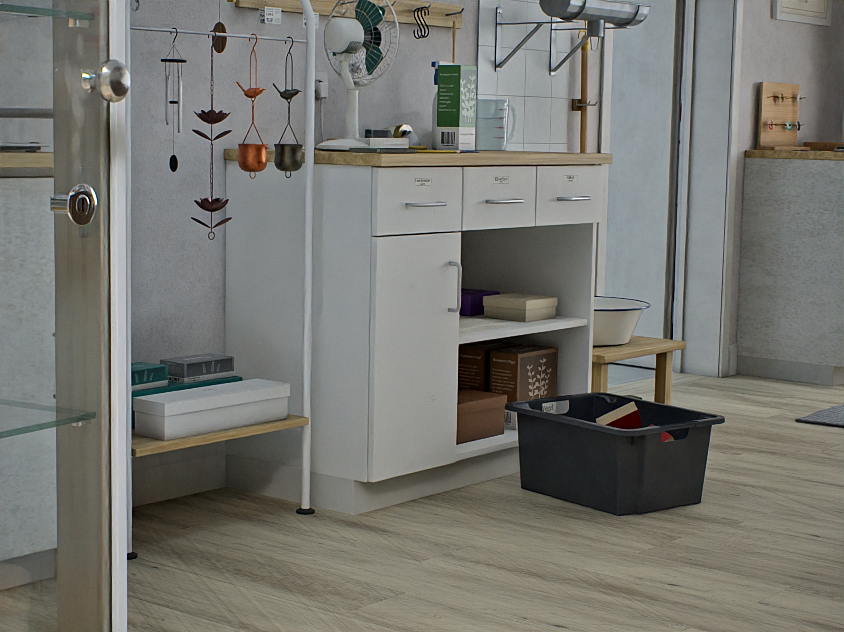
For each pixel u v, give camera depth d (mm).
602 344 4964
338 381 3994
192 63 4069
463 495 4239
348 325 3957
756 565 3607
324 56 4441
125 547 1329
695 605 3293
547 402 4410
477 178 4163
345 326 3964
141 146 3965
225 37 3916
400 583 3411
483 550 3690
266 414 3890
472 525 3921
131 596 3280
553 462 4208
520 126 5168
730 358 6410
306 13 3863
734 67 6205
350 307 3948
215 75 4133
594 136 5519
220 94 4153
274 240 4095
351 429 3979
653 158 6454
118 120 1280
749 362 6418
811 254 6209
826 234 6162
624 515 4053
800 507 4176
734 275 6388
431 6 4747
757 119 6416
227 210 4196
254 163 3731
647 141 6467
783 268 6289
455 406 4181
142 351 4029
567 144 5397
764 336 6366
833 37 6874
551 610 3240
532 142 5227
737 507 4163
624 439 4013
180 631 3061
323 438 4043
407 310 3992
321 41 4427
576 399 4477
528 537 3816
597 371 4828
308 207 3915
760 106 6371
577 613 3223
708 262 6343
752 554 3701
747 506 4176
